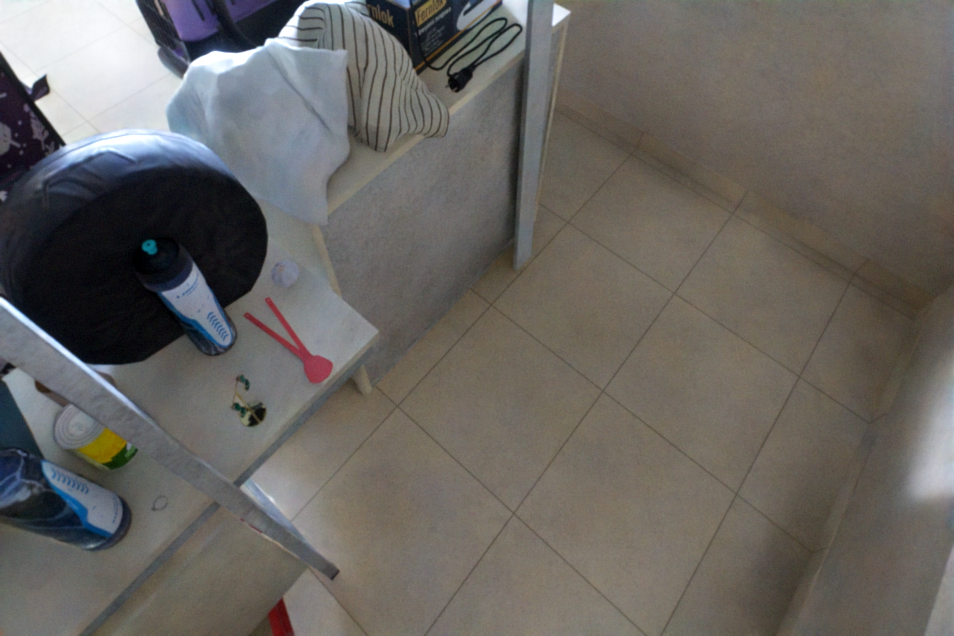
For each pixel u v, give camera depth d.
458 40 1.352
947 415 1.363
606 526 1.588
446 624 1.455
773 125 1.931
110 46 2.666
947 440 1.293
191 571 0.895
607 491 1.638
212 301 0.881
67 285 0.763
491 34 1.363
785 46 1.747
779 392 1.812
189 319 0.859
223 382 0.939
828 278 2.050
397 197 1.276
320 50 1.071
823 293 2.015
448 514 1.596
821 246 2.092
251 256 0.971
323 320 1.005
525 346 1.879
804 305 1.987
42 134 1.562
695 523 1.597
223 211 0.869
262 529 0.971
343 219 1.159
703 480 1.661
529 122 1.523
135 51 2.650
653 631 1.457
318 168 1.057
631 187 2.263
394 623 1.454
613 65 2.217
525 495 1.627
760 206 2.162
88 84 2.521
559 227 2.147
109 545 0.766
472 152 1.442
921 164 1.696
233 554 0.984
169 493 0.845
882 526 1.320
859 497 1.520
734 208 2.216
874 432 1.685
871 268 2.012
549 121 1.699
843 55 1.655
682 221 2.176
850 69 1.666
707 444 1.717
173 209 0.804
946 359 1.557
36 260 0.712
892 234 1.889
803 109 1.830
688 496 1.636
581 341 1.893
